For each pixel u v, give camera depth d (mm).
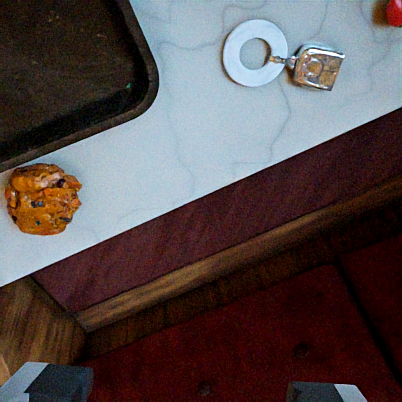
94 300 907
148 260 869
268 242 922
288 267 899
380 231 869
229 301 897
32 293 866
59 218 451
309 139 458
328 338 672
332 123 451
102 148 439
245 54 406
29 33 375
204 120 435
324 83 413
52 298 903
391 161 809
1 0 360
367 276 727
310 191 825
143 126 431
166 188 470
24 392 88
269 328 731
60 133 401
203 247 866
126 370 791
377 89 437
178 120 432
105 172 453
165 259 872
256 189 810
